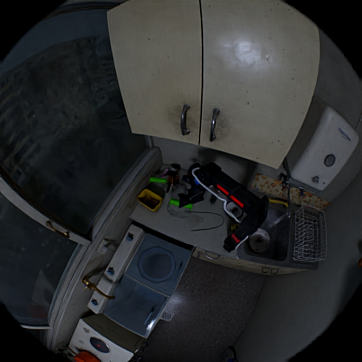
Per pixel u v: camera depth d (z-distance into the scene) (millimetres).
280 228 785
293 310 350
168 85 332
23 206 209
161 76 313
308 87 145
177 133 470
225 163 825
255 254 753
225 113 337
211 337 691
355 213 217
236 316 839
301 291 429
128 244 719
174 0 85
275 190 779
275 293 732
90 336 266
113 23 158
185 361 427
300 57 97
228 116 340
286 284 670
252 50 161
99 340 260
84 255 500
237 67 217
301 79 144
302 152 371
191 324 851
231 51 188
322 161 304
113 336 348
